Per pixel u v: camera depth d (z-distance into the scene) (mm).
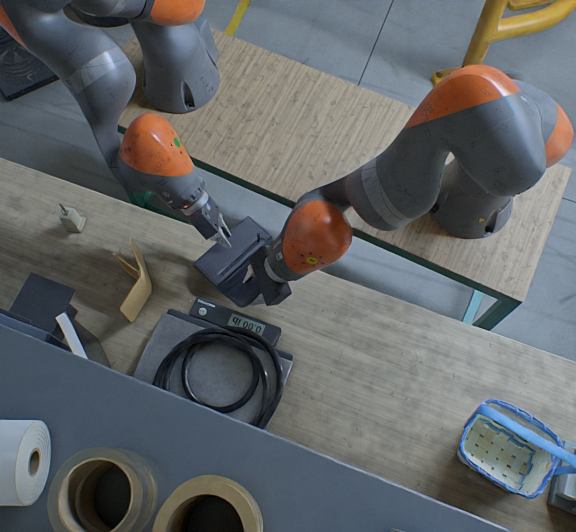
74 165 2634
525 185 932
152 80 1718
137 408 736
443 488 1281
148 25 1564
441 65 2786
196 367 1327
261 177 1700
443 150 975
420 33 2856
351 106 1780
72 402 740
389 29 2869
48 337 1263
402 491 695
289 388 1364
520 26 2368
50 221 1530
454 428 1325
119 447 719
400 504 690
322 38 2858
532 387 1353
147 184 1235
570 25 2855
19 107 2751
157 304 1443
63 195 1556
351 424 1333
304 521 686
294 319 1423
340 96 1794
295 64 1840
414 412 1339
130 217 1529
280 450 714
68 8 2958
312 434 1327
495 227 1597
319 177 1696
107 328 1424
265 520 687
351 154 1721
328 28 2879
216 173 1753
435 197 1041
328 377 1371
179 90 1718
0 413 737
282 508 691
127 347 1407
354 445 1316
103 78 1142
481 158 918
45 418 734
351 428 1329
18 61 2847
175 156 1220
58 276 1475
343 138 1741
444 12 2899
